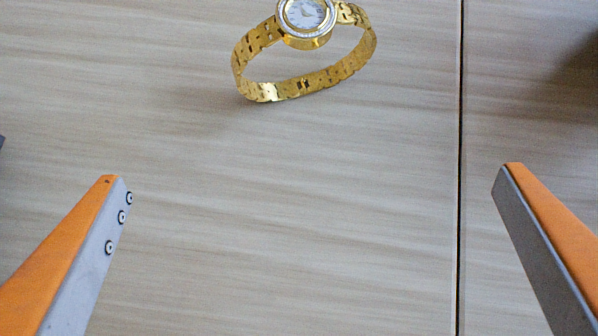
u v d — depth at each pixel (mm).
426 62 218
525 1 229
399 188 198
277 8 157
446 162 202
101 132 205
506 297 184
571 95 213
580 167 202
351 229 192
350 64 206
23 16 224
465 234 192
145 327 180
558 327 78
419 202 196
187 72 215
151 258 188
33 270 82
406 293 184
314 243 190
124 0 227
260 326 180
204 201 196
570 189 198
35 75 214
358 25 167
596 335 68
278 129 206
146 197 196
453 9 227
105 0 227
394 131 206
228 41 220
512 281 186
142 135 205
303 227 192
